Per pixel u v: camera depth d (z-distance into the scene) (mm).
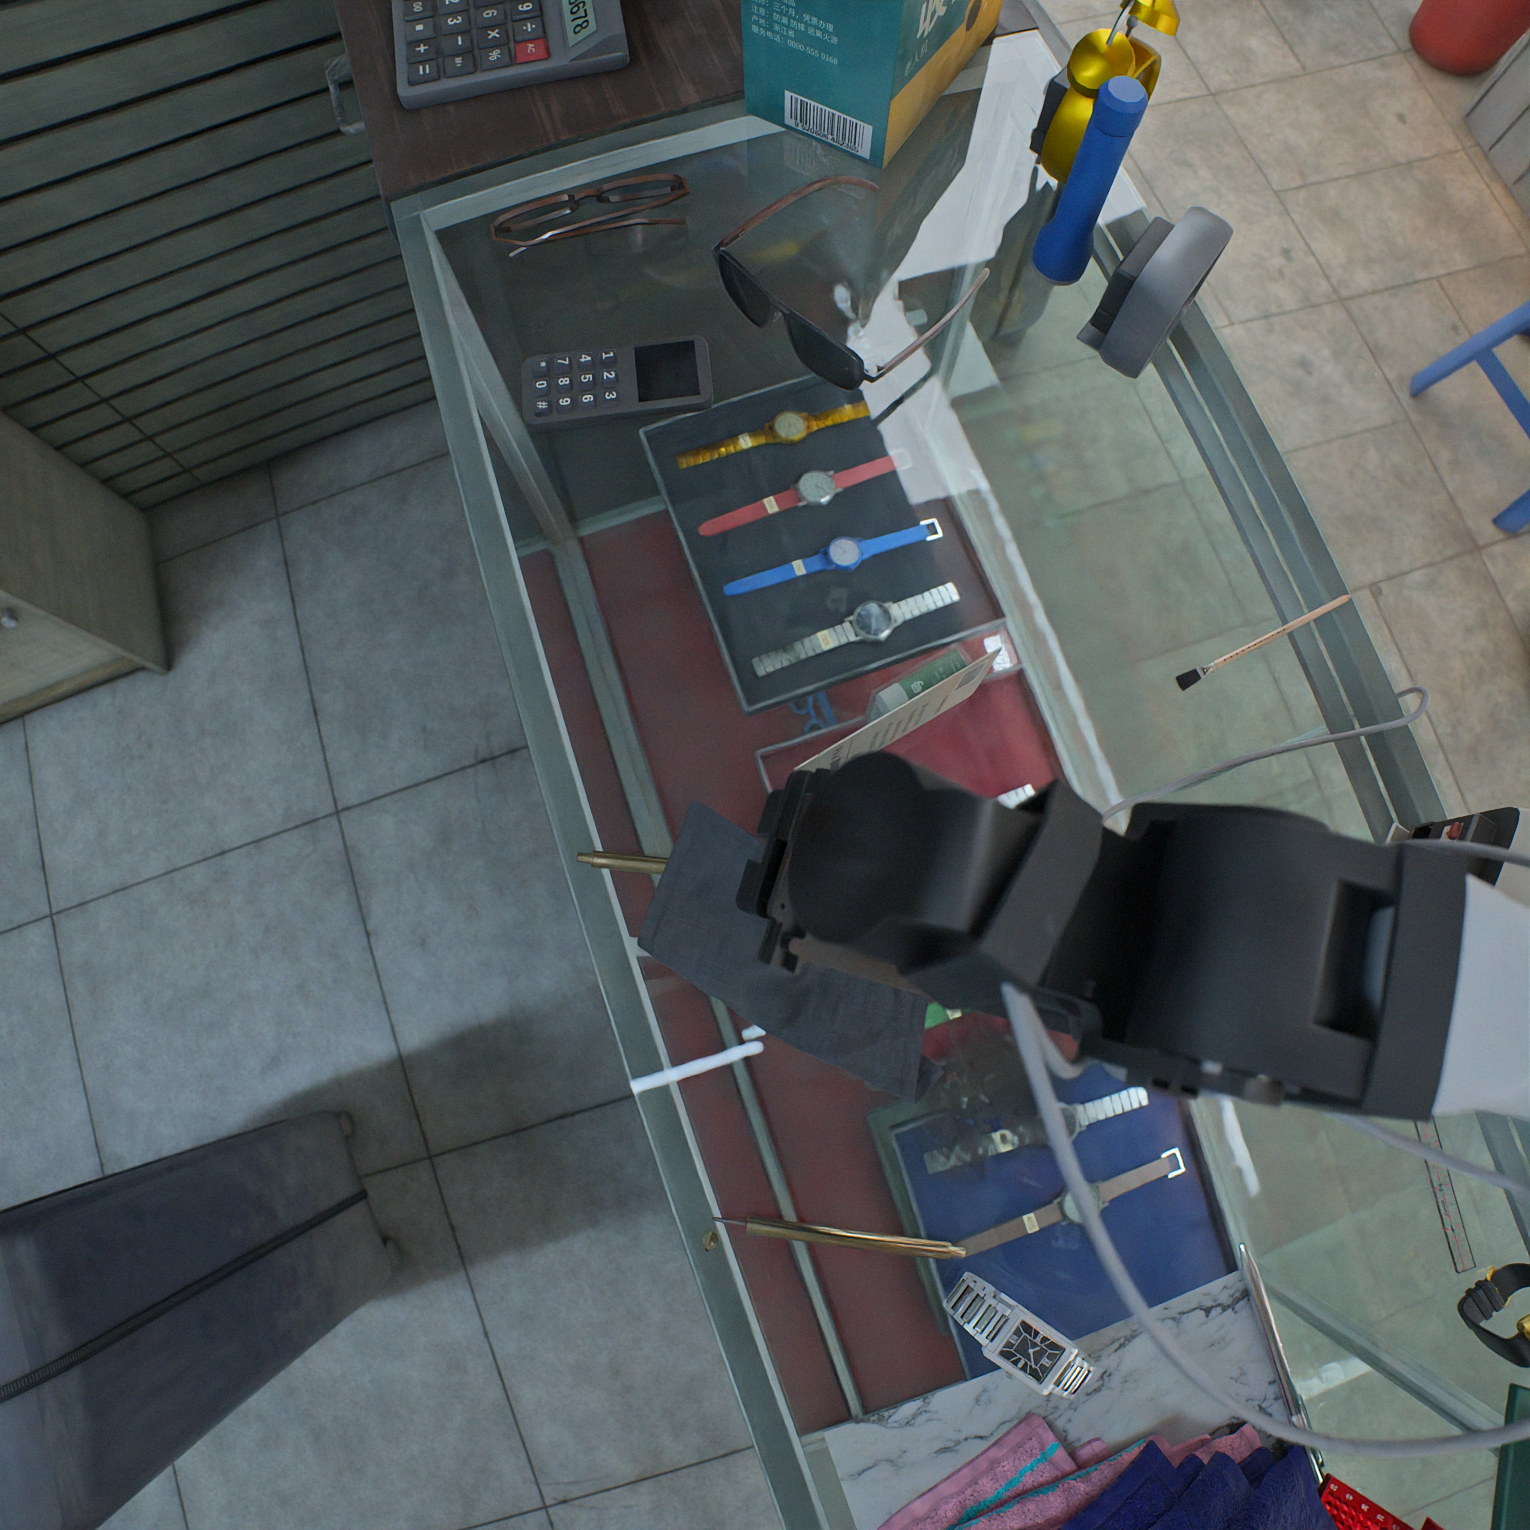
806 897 267
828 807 273
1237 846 233
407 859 1506
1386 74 1818
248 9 896
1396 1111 204
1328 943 219
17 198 996
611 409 570
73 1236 762
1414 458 1629
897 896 238
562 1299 1372
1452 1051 204
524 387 575
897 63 530
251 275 1228
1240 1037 218
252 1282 978
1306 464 1626
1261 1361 468
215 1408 840
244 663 1576
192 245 1141
